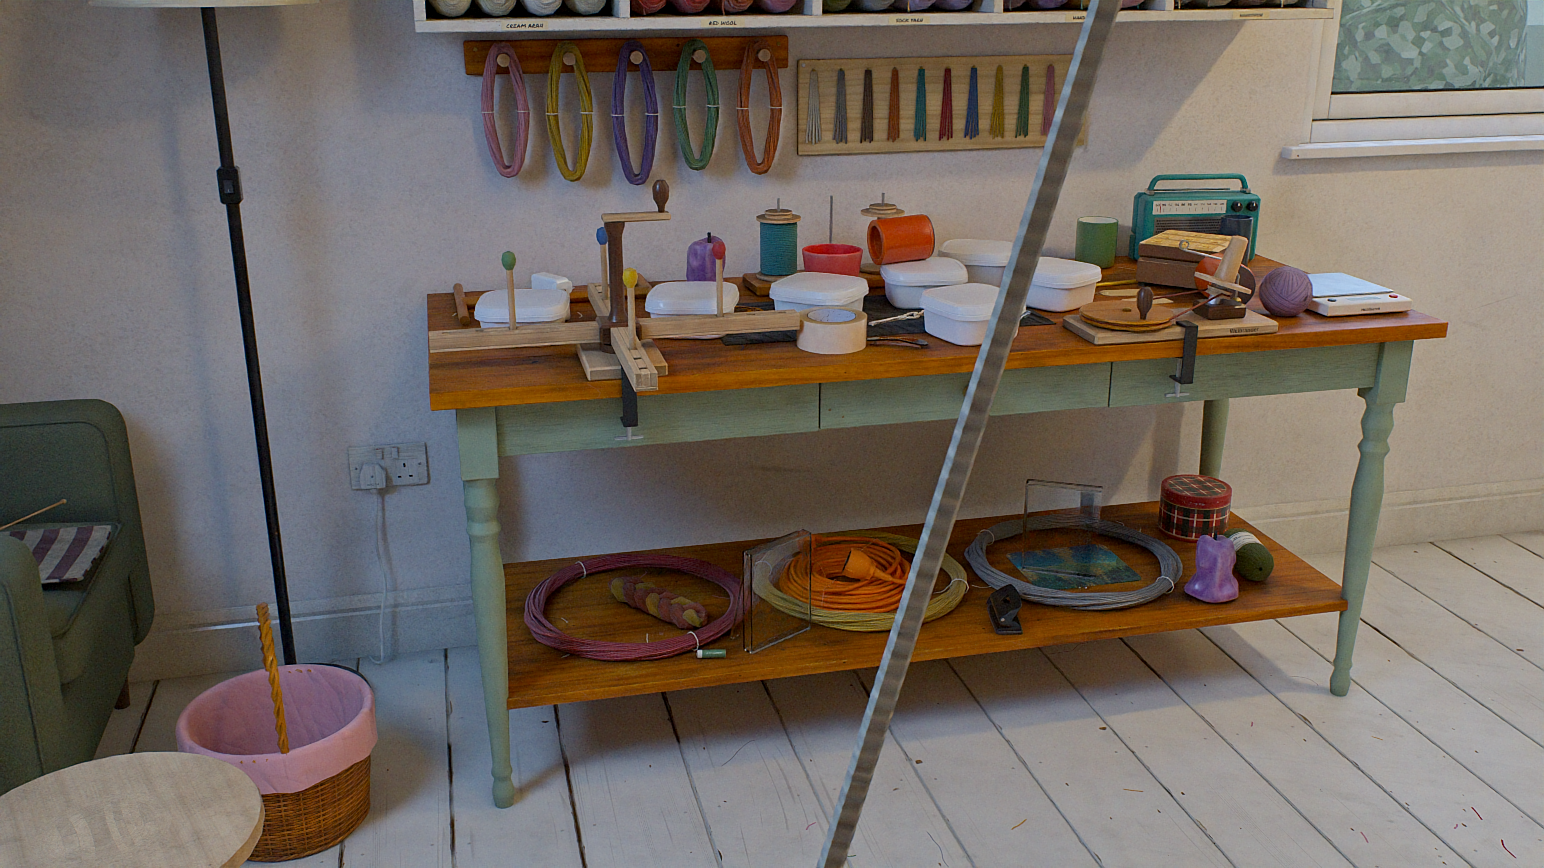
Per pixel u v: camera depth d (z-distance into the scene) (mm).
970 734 2535
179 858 1423
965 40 2728
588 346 2186
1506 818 2283
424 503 2769
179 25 2403
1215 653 2825
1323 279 2571
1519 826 2262
